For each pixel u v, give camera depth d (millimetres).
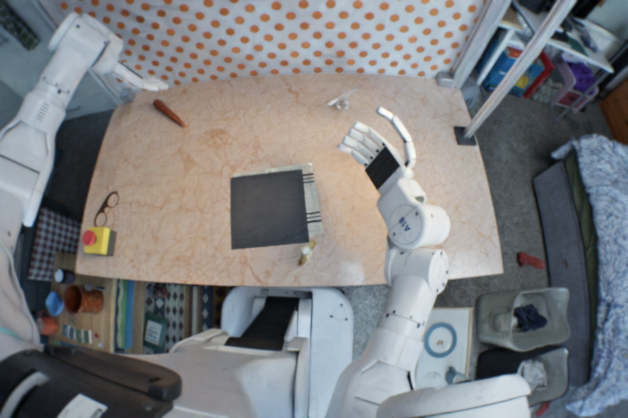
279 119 717
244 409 118
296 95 742
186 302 1335
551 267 1290
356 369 372
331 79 760
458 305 1320
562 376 878
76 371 100
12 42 823
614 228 826
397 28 599
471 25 556
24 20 739
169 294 1346
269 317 716
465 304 1320
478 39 558
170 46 615
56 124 323
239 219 629
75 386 85
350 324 961
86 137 1693
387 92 745
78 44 302
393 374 361
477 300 1315
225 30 594
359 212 635
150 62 656
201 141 701
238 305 982
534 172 1561
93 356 124
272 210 635
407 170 486
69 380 88
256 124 713
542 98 1694
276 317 720
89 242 535
